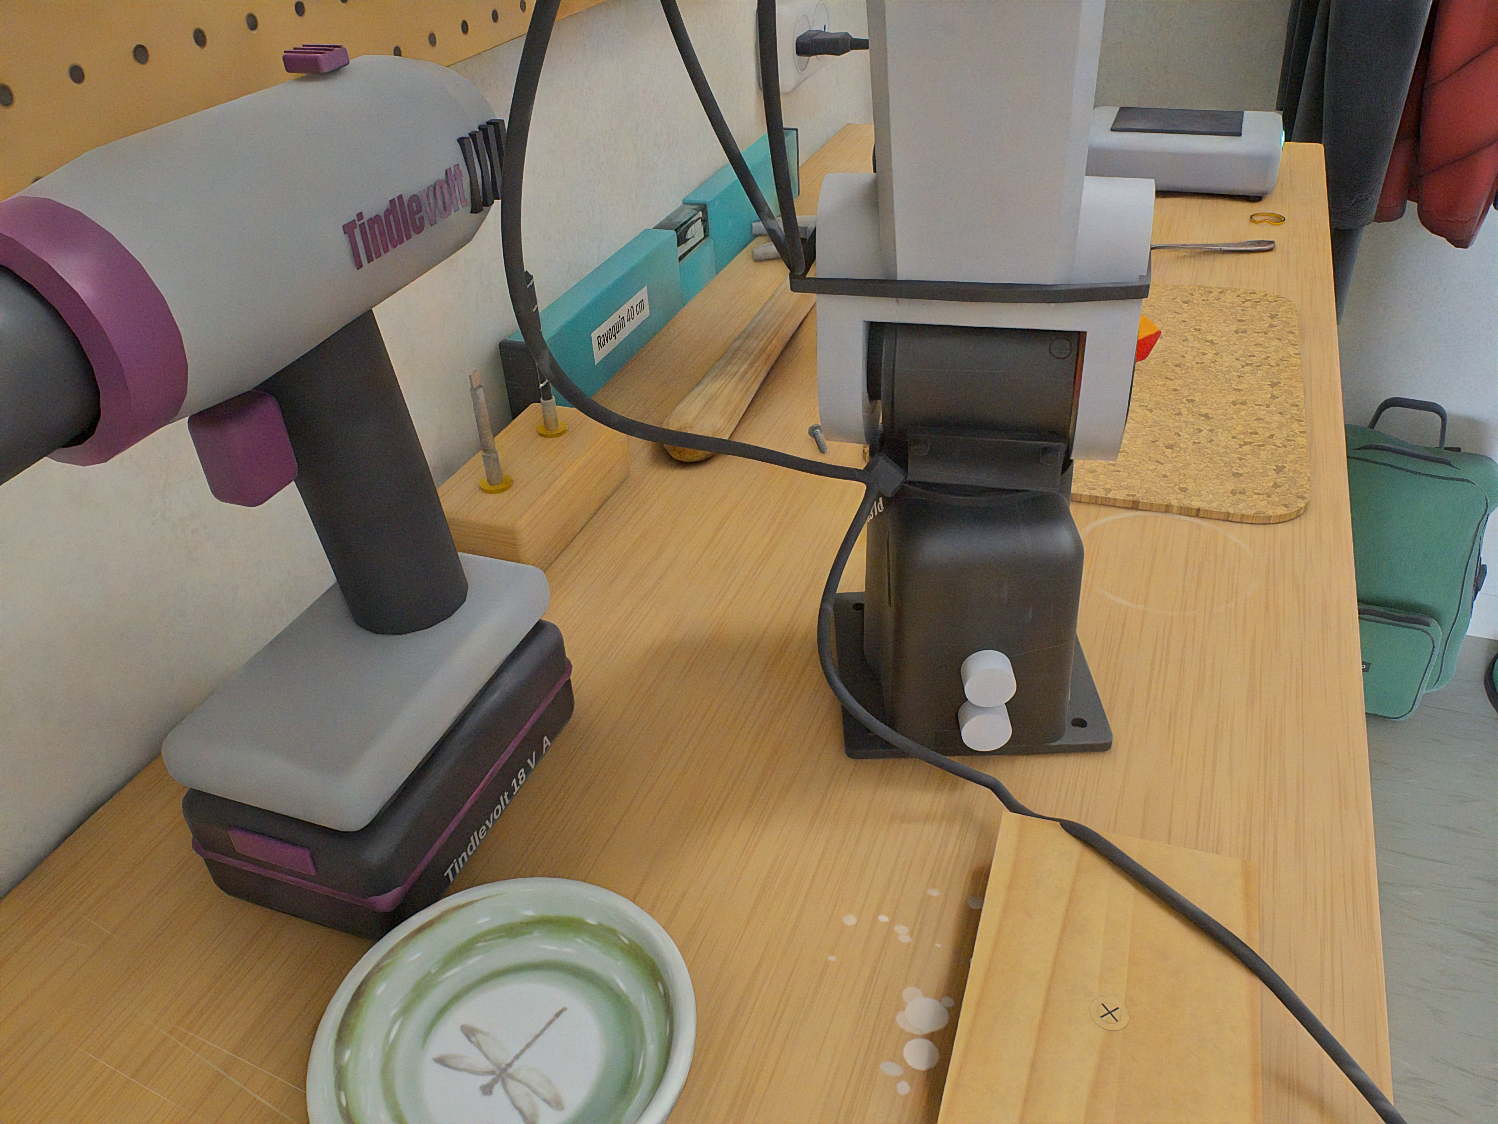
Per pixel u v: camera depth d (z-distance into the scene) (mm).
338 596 378
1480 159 1024
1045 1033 288
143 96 361
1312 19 1285
